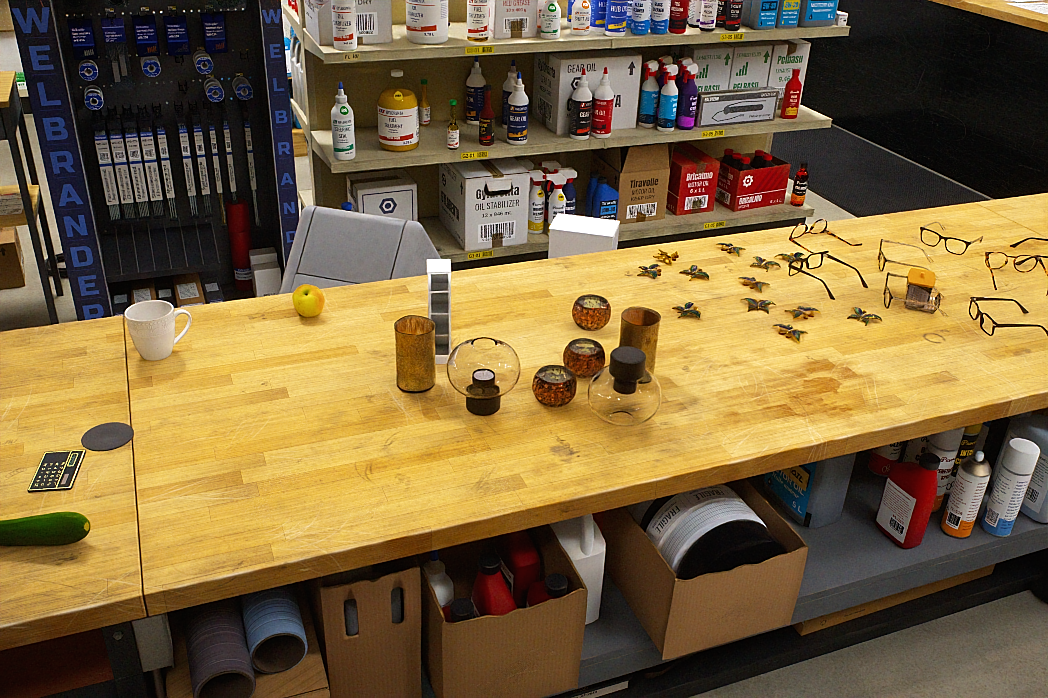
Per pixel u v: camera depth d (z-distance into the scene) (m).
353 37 3.446
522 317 2.197
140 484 1.627
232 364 1.974
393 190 3.938
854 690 2.311
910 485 2.126
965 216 2.851
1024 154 5.063
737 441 1.802
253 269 3.759
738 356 2.079
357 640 1.641
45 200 4.785
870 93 6.061
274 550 1.499
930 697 2.301
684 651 1.887
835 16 4.166
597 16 3.863
